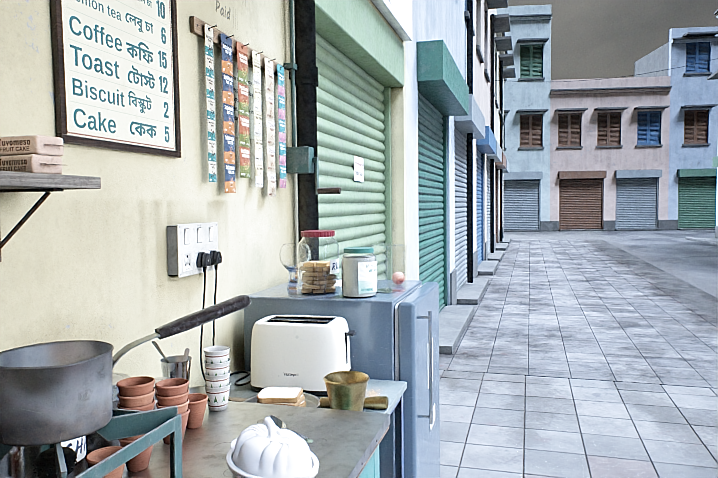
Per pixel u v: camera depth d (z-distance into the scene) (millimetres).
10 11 1132
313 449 1147
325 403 1548
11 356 800
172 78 1616
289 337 1660
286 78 2387
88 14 1315
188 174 1704
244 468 996
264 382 1681
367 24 3532
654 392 4134
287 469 969
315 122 2428
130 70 1448
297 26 2398
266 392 1553
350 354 1851
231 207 1948
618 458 3087
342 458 1105
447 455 3123
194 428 1264
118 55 1407
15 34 1142
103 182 1368
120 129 1412
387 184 4597
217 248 1789
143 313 1509
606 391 4155
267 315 1916
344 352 1692
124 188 1438
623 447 3215
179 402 1174
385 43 3971
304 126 2408
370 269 1872
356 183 3843
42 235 1201
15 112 1140
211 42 1773
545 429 3469
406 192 4706
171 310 1625
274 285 2275
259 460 986
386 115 4573
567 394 4092
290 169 2363
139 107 1480
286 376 1664
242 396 1663
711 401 3949
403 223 4635
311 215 2427
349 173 3690
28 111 1169
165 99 1585
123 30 1425
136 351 1483
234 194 1967
